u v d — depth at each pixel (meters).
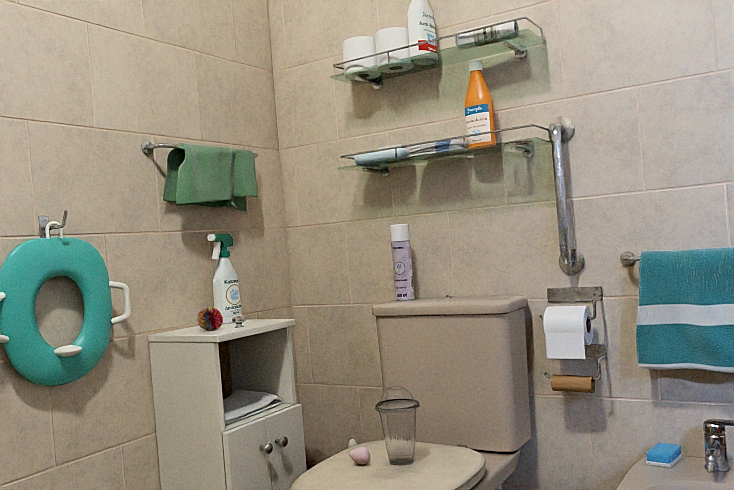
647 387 1.695
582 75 1.741
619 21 1.688
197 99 1.961
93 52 1.674
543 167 1.804
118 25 1.742
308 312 2.230
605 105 1.715
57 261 1.501
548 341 1.698
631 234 1.698
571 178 1.768
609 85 1.708
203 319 1.723
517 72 1.828
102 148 1.678
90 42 1.668
